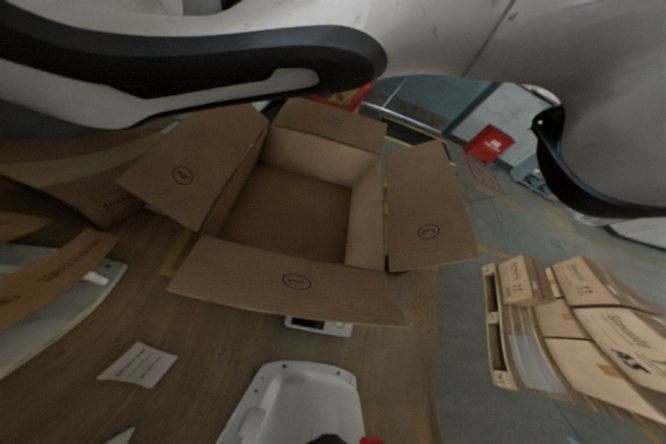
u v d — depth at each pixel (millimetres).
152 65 109
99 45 108
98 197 281
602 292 1277
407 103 2885
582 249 2880
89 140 326
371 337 393
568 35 107
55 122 405
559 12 101
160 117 161
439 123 3084
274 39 99
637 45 106
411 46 113
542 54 114
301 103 477
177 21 103
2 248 275
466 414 1044
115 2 137
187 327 302
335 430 211
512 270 1537
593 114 119
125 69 112
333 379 289
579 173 131
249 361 303
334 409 230
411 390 346
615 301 1229
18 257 273
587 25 104
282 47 100
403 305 456
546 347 1353
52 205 329
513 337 1324
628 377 1148
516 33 106
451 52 118
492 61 121
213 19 101
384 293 277
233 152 343
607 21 103
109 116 149
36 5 110
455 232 311
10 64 120
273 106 2180
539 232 2589
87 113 144
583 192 133
